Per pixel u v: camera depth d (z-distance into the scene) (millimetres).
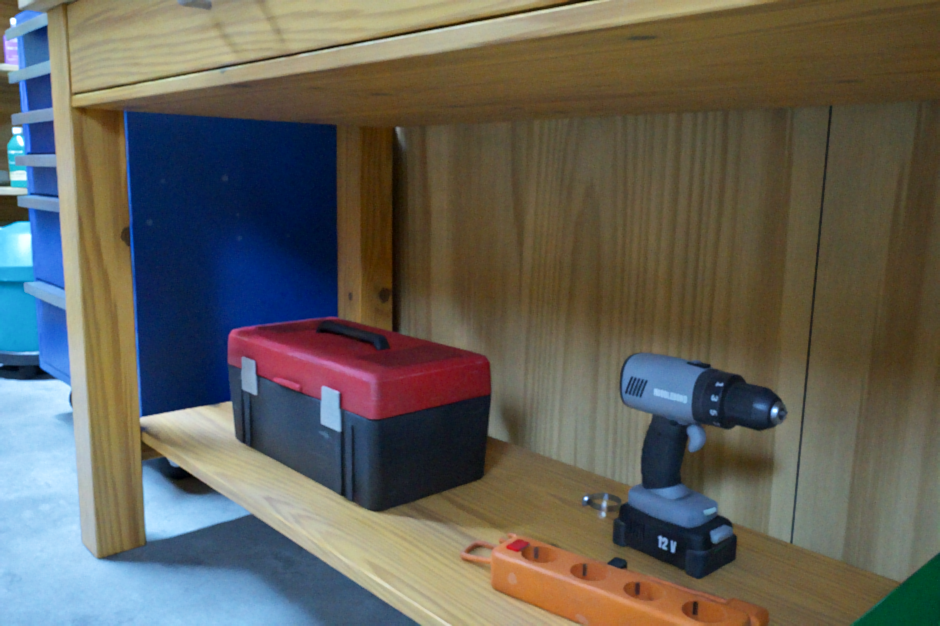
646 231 1222
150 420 1390
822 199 1021
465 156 1501
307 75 746
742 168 1097
